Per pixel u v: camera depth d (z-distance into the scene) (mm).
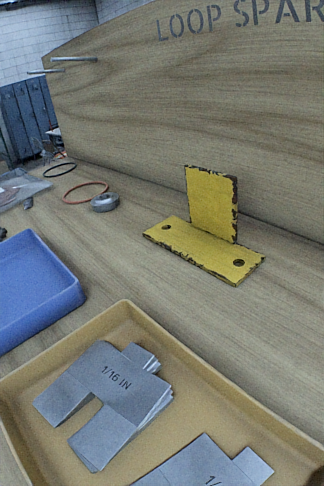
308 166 268
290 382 179
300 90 232
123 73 413
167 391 177
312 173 268
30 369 192
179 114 372
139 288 287
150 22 316
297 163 276
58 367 210
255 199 347
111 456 141
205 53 287
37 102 5330
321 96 219
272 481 123
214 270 285
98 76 468
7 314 271
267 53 235
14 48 4823
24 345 239
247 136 309
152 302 268
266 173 315
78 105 579
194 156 393
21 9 4475
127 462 146
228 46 261
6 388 181
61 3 4962
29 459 140
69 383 188
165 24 302
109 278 306
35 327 244
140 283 293
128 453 151
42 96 5346
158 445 154
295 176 286
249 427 155
